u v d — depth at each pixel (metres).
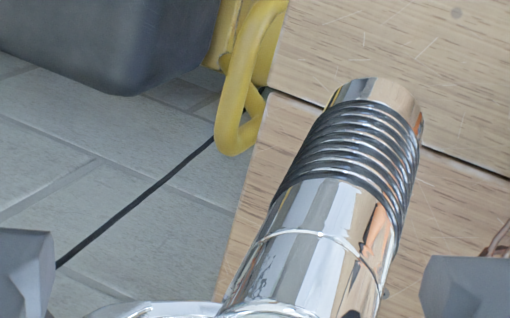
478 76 0.374
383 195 0.081
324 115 0.098
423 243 0.405
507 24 0.363
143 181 0.986
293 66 0.405
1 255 0.060
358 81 0.103
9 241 0.061
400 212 0.083
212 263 0.860
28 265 0.059
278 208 0.078
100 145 1.043
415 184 0.398
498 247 0.372
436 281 0.066
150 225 0.899
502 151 0.379
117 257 0.827
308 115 0.409
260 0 0.742
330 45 0.395
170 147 1.088
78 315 0.730
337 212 0.075
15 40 0.892
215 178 1.039
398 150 0.090
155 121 1.152
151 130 1.122
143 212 0.920
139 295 0.779
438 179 0.394
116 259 0.824
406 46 0.382
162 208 0.939
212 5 0.960
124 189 0.957
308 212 0.074
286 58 0.405
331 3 0.390
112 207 0.913
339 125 0.091
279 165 0.422
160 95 1.244
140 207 0.929
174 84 1.300
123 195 0.944
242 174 1.068
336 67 0.397
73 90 1.180
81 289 0.764
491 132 0.379
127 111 1.160
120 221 0.891
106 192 0.940
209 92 1.306
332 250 0.070
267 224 0.076
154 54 0.869
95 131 1.076
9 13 0.884
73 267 0.794
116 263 0.818
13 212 0.858
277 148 0.420
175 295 0.794
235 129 0.763
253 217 0.436
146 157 1.044
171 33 0.885
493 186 0.385
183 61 0.943
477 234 0.394
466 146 0.385
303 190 0.079
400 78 0.387
